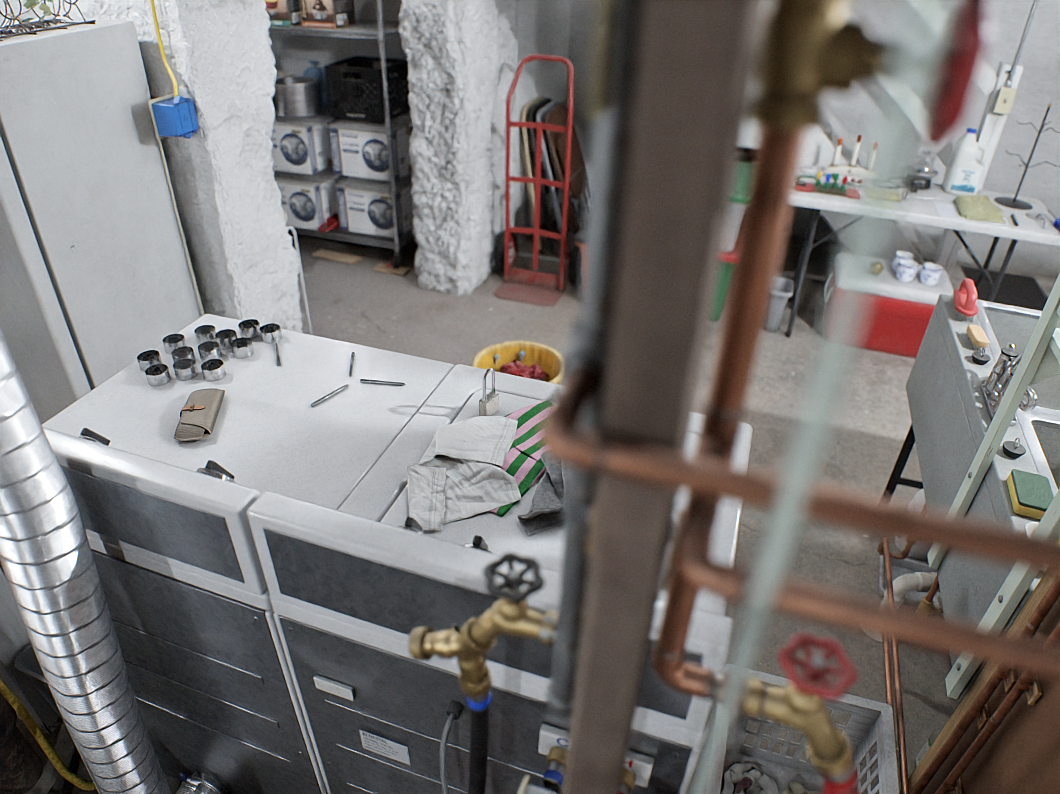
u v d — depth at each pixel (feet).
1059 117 12.908
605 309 1.219
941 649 1.033
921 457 6.447
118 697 3.782
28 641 5.478
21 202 5.924
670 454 1.038
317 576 3.189
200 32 6.699
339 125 12.403
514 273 13.215
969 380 5.616
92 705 3.652
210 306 8.520
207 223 7.845
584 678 1.451
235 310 8.321
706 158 0.833
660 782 3.214
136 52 6.699
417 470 4.121
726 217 1.016
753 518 8.304
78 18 6.935
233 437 4.483
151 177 7.228
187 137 6.947
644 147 0.849
